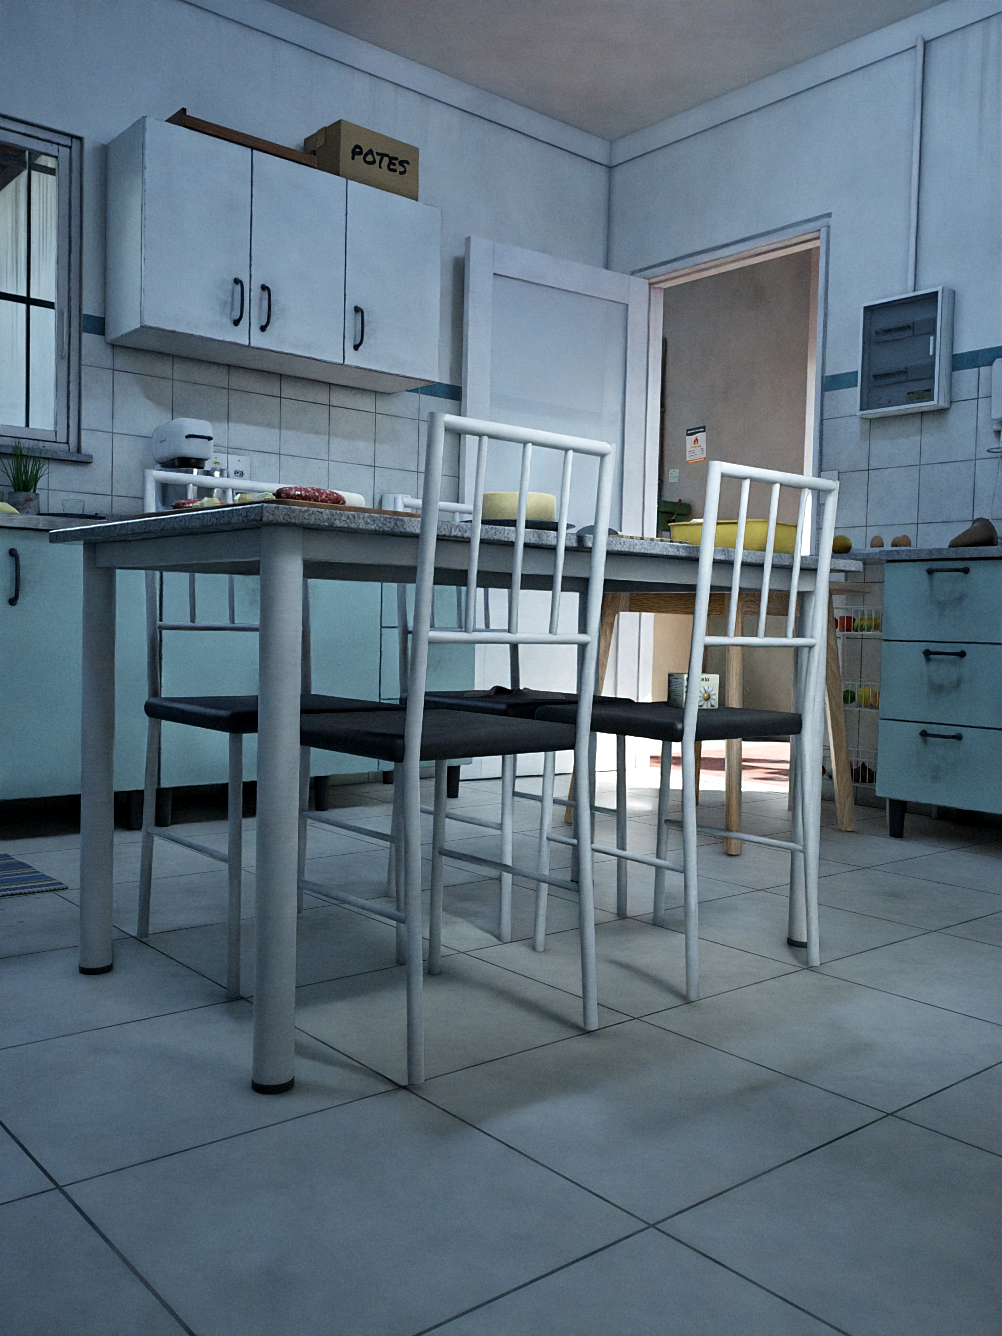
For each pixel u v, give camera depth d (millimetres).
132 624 3243
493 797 4121
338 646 3684
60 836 3202
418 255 4075
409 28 4057
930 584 3368
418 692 1522
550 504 1796
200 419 3896
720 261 4654
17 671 3048
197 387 3883
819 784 2261
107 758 1979
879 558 3479
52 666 3106
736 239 4550
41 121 3517
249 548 1537
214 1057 1626
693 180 4715
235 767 1876
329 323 3856
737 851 3166
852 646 4168
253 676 3495
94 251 3638
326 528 1502
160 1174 1282
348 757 3729
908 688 3425
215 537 1613
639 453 4934
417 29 4063
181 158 3497
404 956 2089
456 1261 1122
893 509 4038
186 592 3343
